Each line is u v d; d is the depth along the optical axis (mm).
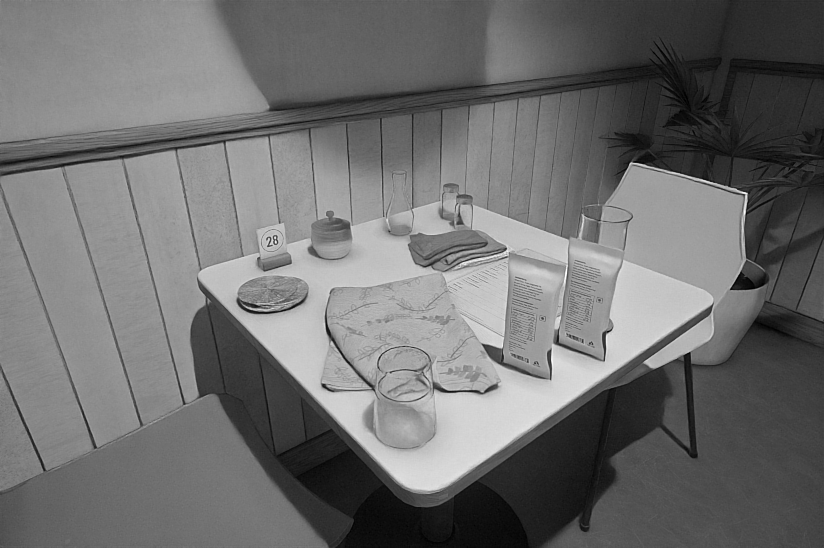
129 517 886
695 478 1516
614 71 1717
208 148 1055
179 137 1004
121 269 1039
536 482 1506
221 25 995
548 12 1478
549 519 1398
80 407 1096
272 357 801
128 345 1102
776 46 1940
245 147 1099
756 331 2187
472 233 1125
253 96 1077
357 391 721
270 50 1065
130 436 1016
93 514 888
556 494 1469
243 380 1306
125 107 950
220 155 1074
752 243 2186
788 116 1965
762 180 1410
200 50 989
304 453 1513
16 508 866
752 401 1806
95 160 946
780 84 1958
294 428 1465
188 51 977
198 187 1071
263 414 1382
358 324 854
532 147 1632
